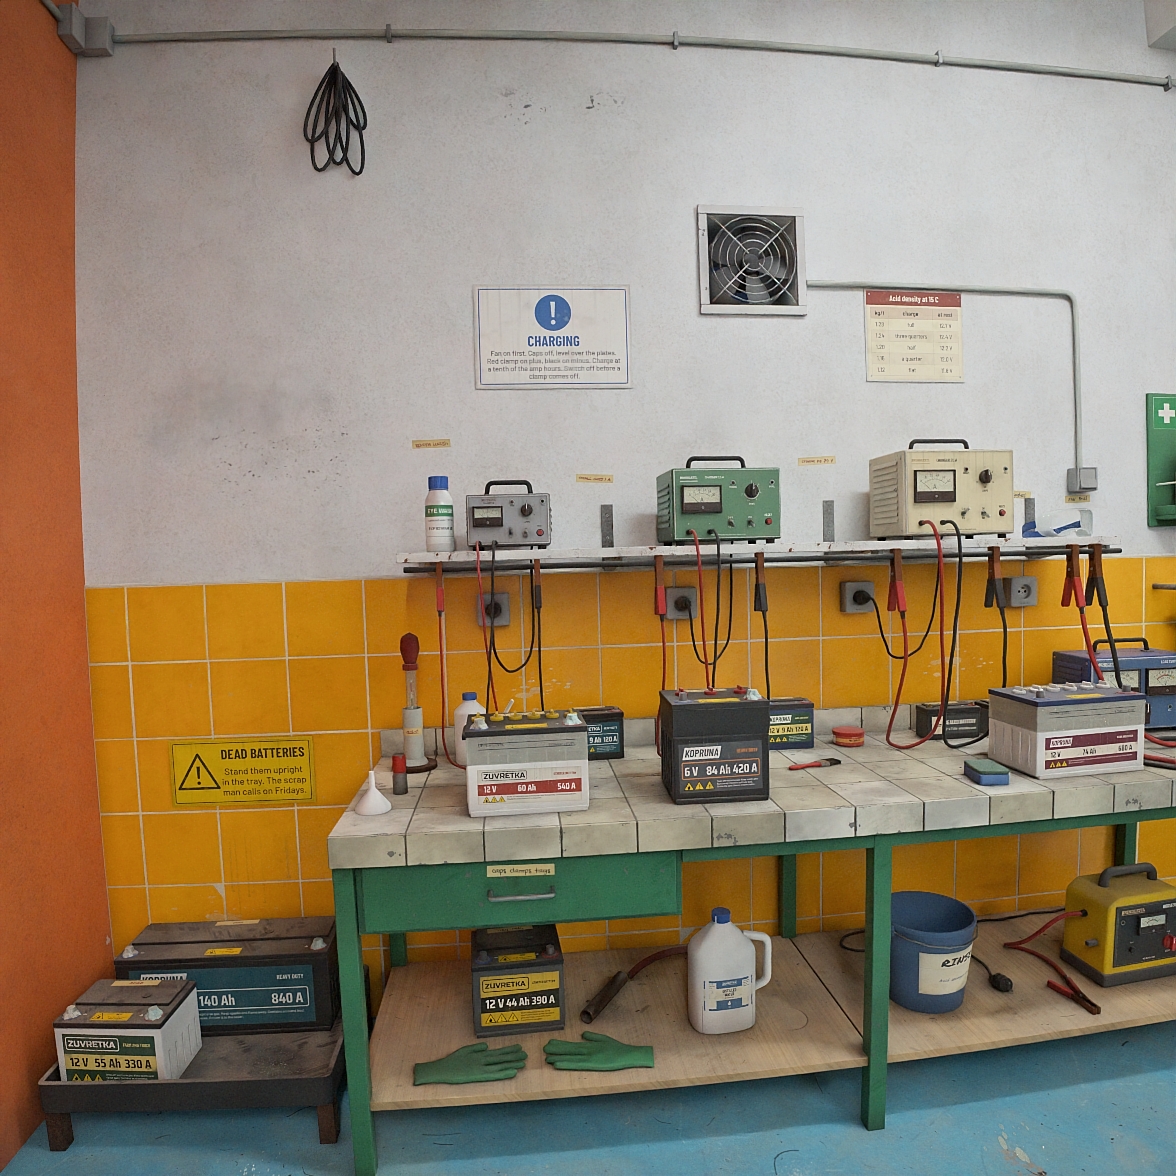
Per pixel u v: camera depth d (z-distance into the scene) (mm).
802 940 2089
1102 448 2186
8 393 1637
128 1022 1556
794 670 2119
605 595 2062
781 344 2084
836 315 2095
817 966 1949
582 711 1940
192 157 1921
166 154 1914
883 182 2091
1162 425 2188
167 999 1635
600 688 2073
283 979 1800
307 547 1993
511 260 2008
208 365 1949
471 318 2006
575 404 2040
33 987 1631
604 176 2021
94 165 1898
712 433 2077
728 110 2043
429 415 2007
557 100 2000
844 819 1501
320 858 2023
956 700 2168
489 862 1459
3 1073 1500
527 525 1819
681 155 2037
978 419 2146
